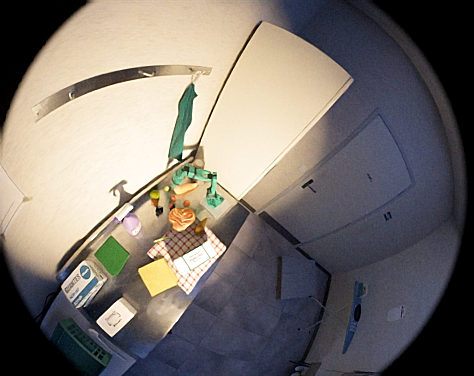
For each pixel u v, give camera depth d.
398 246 0.993
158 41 0.205
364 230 1.295
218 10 0.198
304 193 1.543
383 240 1.152
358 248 1.478
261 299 1.488
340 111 0.860
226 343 0.998
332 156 1.128
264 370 0.800
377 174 0.916
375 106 0.626
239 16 0.261
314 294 1.704
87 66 0.109
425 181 0.483
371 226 1.205
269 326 1.284
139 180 0.665
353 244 1.501
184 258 0.585
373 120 0.707
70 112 0.149
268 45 0.388
